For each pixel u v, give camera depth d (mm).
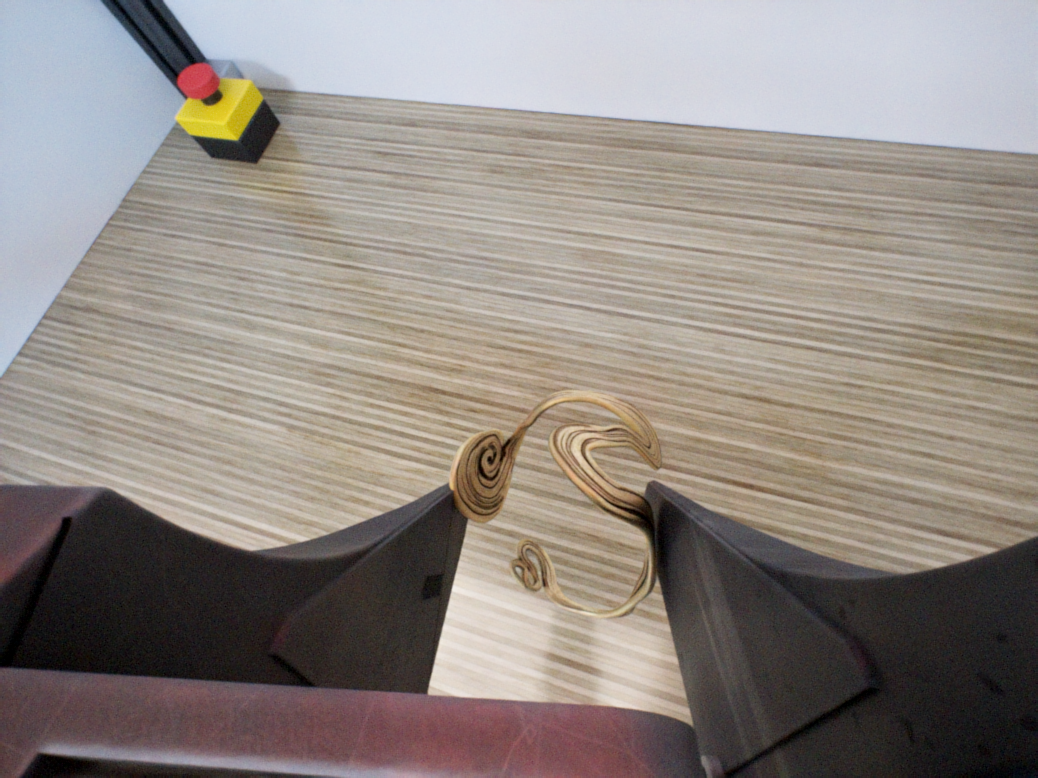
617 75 434
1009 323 351
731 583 76
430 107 518
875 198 404
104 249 503
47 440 423
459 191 468
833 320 369
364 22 453
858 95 394
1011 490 311
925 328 358
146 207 518
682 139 456
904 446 329
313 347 423
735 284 392
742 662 73
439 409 385
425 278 435
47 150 454
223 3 475
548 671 307
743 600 71
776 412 349
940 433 329
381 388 399
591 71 437
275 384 414
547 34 416
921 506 314
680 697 293
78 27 456
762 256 398
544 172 463
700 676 93
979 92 368
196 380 426
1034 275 362
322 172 503
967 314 357
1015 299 357
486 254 436
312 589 58
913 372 347
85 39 464
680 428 354
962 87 368
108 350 452
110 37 483
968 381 340
